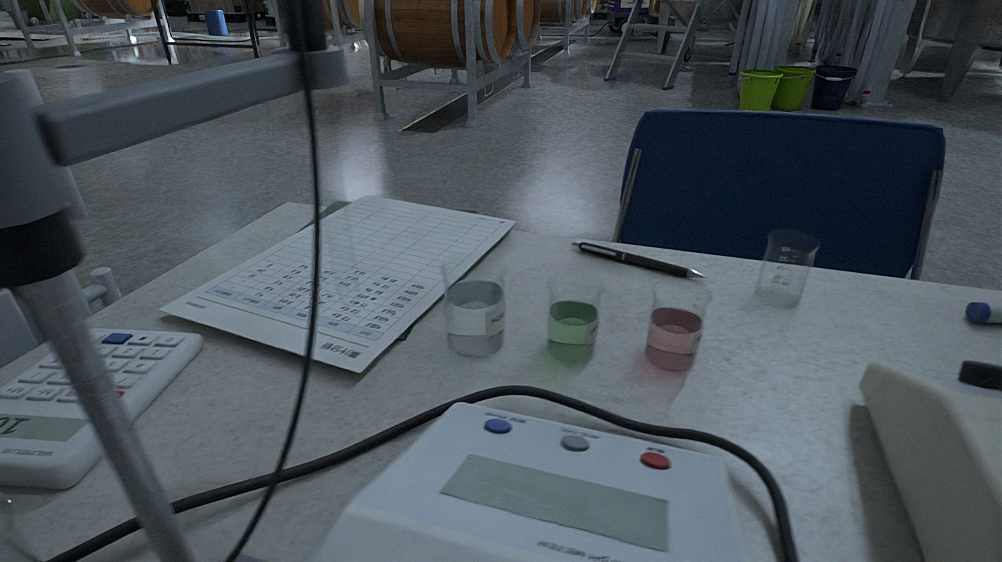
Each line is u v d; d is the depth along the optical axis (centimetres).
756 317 49.2
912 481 30.1
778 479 33.7
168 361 41.6
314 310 23.5
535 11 473.6
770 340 46.2
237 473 34.3
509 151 337.9
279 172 304.9
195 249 222.8
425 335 46.9
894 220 83.3
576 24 721.9
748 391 40.7
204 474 34.2
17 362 43.9
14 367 43.3
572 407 37.6
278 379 42.0
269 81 21.0
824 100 426.9
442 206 261.6
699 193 90.3
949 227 239.3
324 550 21.9
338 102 458.9
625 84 523.8
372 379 42.0
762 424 37.8
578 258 59.1
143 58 677.4
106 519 31.4
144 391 38.7
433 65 402.9
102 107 15.1
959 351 44.8
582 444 31.7
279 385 41.4
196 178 296.7
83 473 33.8
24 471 32.4
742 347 45.3
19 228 13.3
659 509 26.1
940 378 33.2
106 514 31.7
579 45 773.9
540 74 572.3
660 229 92.9
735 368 43.0
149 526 19.3
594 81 537.6
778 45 448.1
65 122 14.2
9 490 33.2
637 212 92.2
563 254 59.9
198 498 30.7
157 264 211.7
